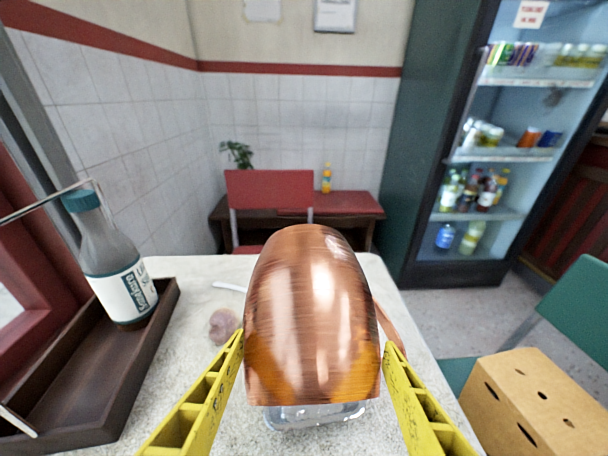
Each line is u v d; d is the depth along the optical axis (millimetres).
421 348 379
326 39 1334
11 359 506
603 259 1185
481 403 441
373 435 280
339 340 121
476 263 1393
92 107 646
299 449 268
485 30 827
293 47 1345
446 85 1002
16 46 470
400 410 109
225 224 1483
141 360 324
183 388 320
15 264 517
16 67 416
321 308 127
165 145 1010
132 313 368
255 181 956
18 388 277
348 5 1256
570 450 326
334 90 1465
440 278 1446
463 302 1435
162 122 989
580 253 1280
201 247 1391
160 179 970
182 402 89
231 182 948
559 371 422
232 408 301
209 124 1526
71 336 350
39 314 576
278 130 1567
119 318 365
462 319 1324
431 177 1117
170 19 1062
